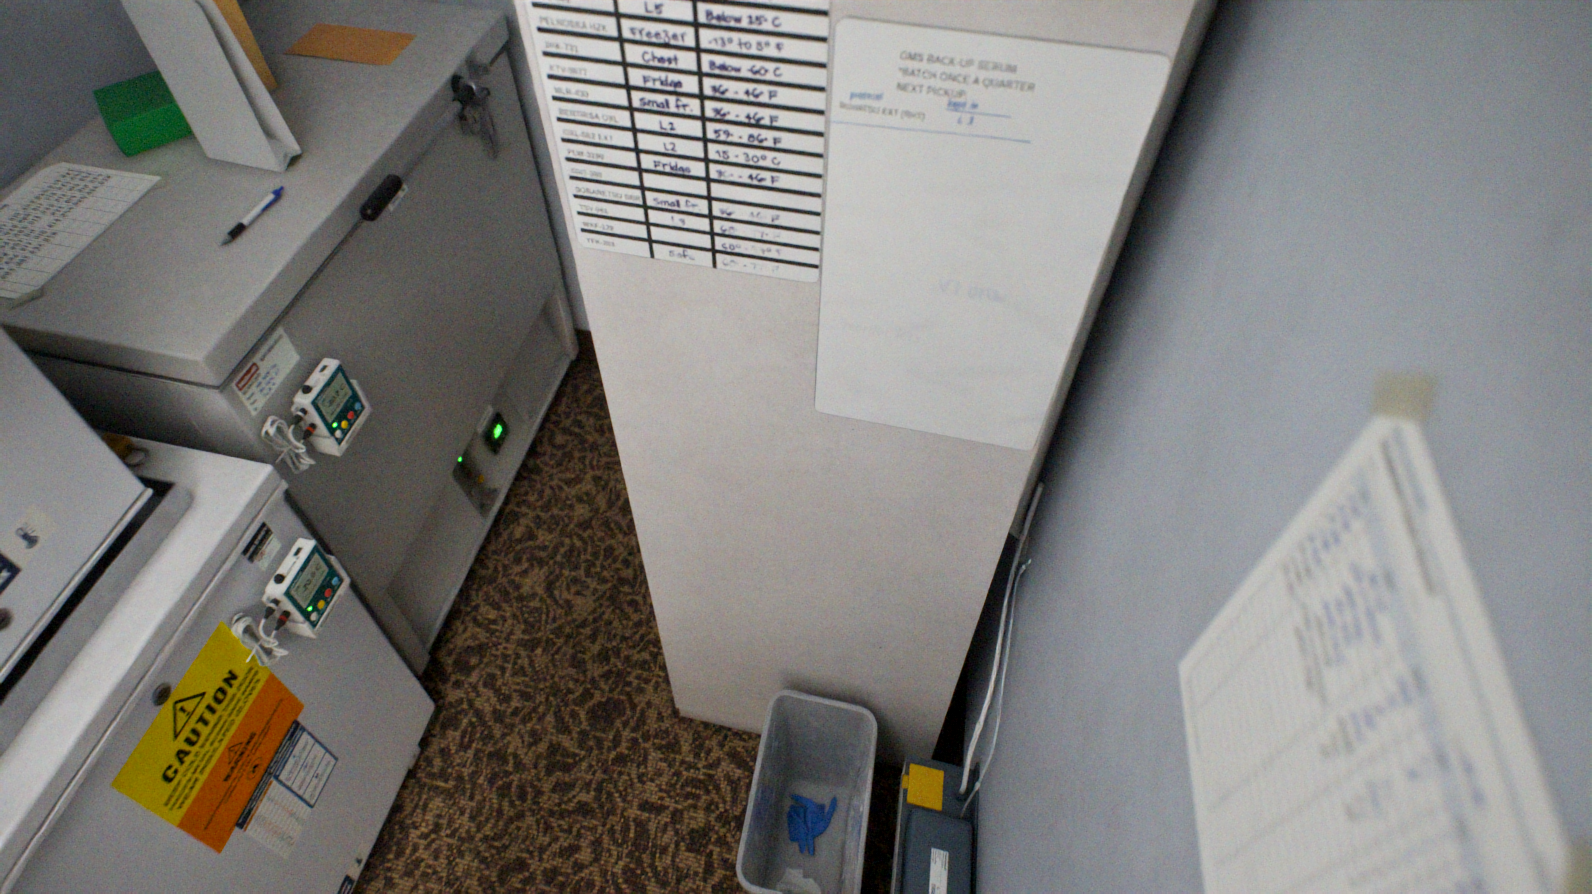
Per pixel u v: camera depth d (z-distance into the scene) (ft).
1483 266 1.119
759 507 3.724
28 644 3.029
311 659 4.256
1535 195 1.042
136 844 3.352
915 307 2.710
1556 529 0.940
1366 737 1.223
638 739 5.645
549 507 6.826
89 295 3.716
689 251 2.752
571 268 7.151
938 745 5.634
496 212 5.801
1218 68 2.281
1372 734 1.210
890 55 2.143
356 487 4.686
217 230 4.011
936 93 2.188
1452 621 1.079
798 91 2.267
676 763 5.547
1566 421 0.946
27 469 2.946
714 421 3.360
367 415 4.466
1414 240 1.281
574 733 5.669
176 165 4.345
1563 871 0.863
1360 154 1.475
